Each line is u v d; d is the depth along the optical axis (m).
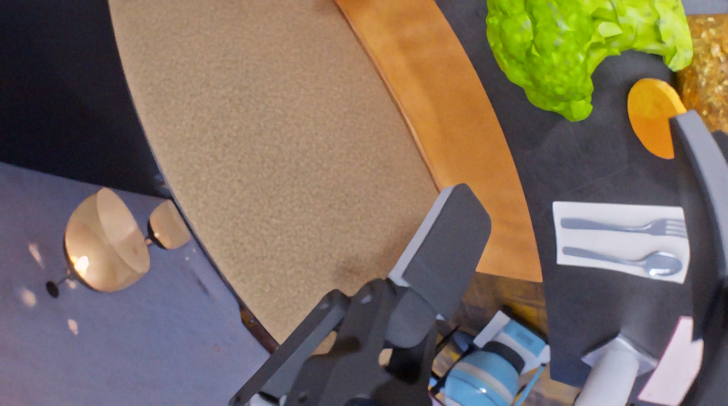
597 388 0.213
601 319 0.269
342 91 0.728
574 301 0.310
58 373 0.534
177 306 3.047
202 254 7.155
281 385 0.062
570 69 0.106
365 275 0.735
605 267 0.242
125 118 1.704
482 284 1.665
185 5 0.501
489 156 0.667
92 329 1.088
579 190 0.244
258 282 0.605
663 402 0.137
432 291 0.064
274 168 0.631
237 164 0.589
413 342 0.062
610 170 0.198
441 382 1.999
